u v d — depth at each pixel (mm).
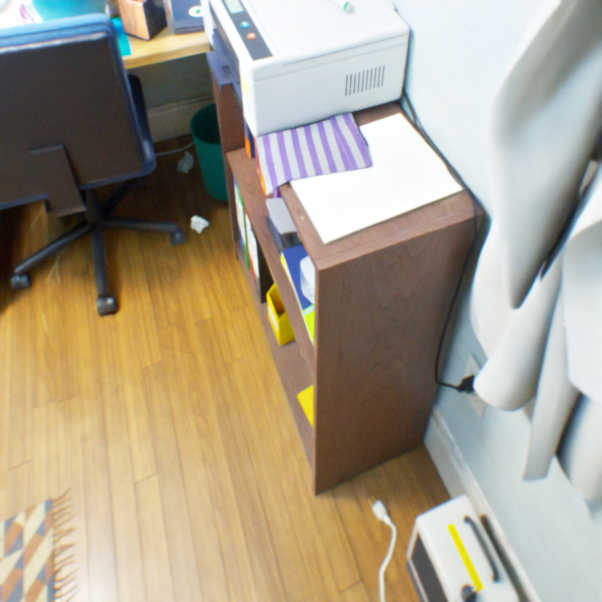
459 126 1018
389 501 1424
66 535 1394
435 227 948
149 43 1461
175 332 1739
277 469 1473
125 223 1902
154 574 1337
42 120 1319
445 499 1428
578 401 825
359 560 1346
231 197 1737
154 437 1532
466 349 1195
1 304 1824
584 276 679
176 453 1504
